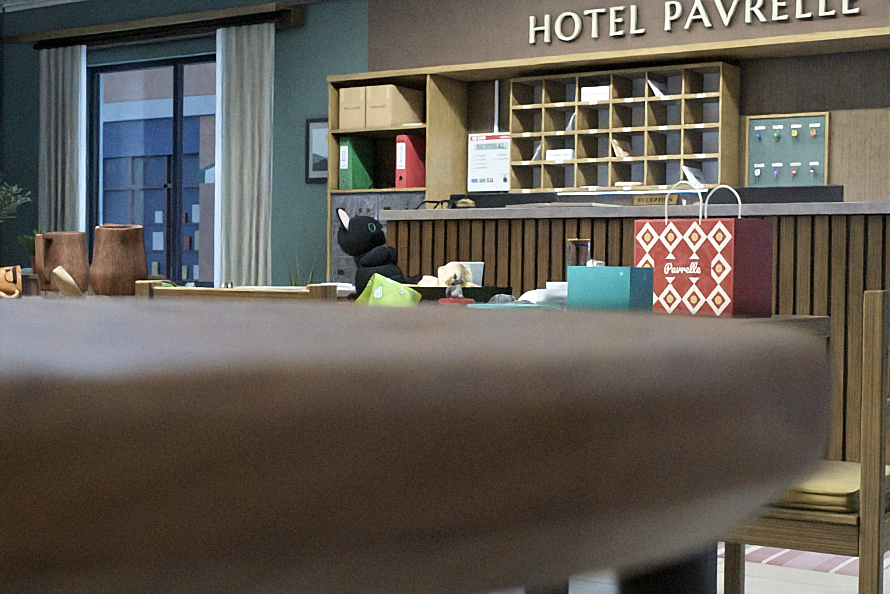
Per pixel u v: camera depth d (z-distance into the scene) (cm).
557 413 17.6
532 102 818.7
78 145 1015.5
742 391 20.5
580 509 17.8
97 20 1032.7
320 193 915.0
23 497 14.7
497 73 808.9
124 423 15.0
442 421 16.6
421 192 818.9
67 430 14.8
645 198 527.7
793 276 492.2
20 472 14.7
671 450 19.0
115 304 44.1
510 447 17.1
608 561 19.6
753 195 534.2
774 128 736.6
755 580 385.1
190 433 15.3
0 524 14.7
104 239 311.9
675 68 741.7
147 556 15.1
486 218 558.9
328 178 856.1
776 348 22.5
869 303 231.0
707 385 19.8
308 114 920.1
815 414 23.4
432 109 816.2
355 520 16.0
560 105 781.1
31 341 29.5
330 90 854.5
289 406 15.7
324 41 911.8
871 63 709.1
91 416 14.9
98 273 312.9
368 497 16.1
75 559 14.9
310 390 15.9
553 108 791.9
